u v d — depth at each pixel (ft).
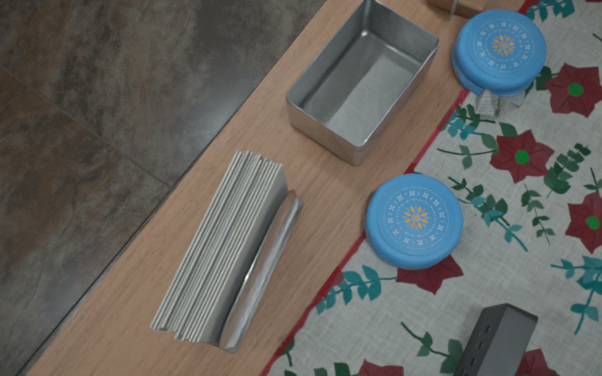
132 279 1.441
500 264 1.437
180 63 4.308
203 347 1.397
